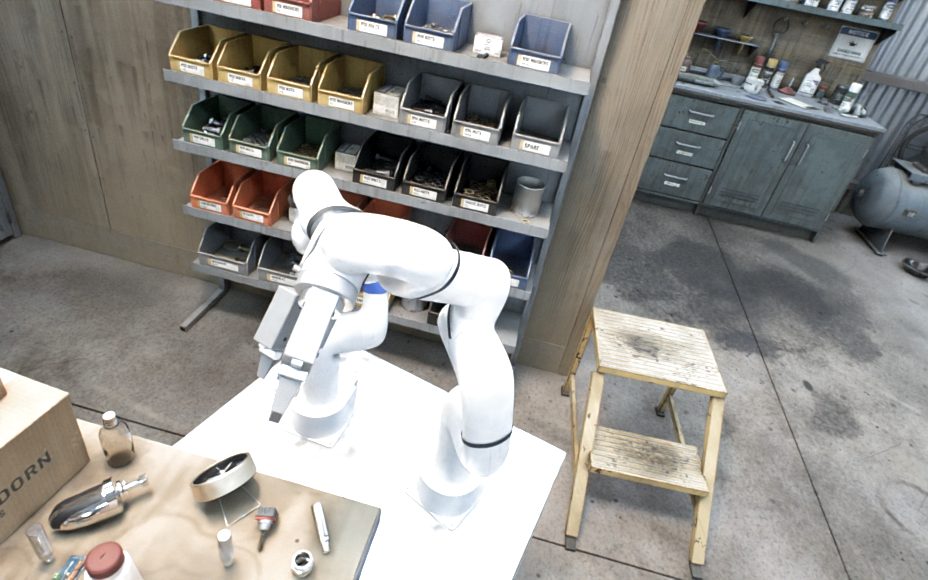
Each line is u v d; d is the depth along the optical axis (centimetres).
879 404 263.9
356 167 184.8
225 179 221.5
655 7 163.6
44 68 216.3
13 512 73.6
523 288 194.7
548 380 240.6
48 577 70.9
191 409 198.1
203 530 79.0
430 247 68.9
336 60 178.6
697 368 191.4
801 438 236.2
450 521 105.5
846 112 373.4
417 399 130.3
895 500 216.0
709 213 417.8
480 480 106.0
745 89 384.7
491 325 83.0
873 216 398.0
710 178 399.4
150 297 243.4
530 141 166.3
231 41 177.4
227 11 163.1
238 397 122.3
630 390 243.8
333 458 113.4
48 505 78.4
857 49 393.6
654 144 394.2
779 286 345.1
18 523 74.9
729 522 195.3
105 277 249.6
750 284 341.2
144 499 81.3
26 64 217.0
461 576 97.7
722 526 193.4
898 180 386.9
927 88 399.6
